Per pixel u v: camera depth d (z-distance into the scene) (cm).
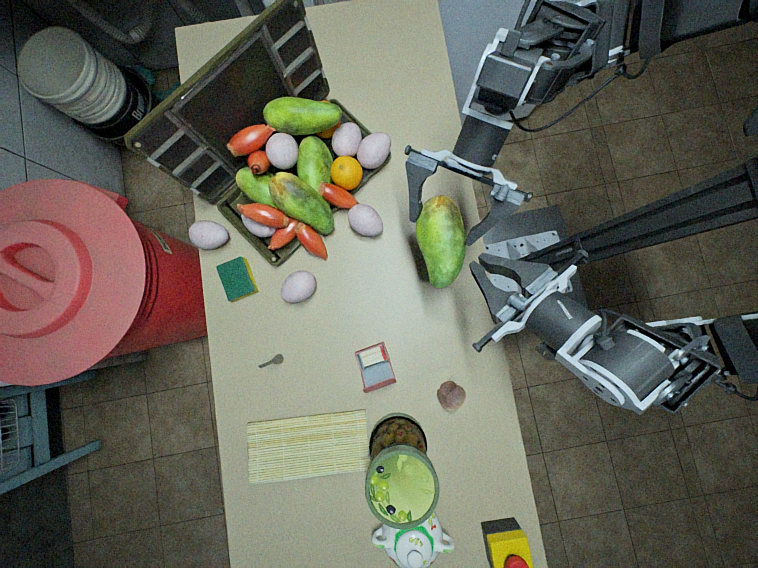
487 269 39.6
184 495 130.4
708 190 35.7
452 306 59.5
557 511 127.8
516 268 36.1
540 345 37.2
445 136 62.8
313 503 56.5
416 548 48.9
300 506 56.5
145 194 143.0
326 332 59.4
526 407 131.7
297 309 59.9
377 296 59.9
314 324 59.6
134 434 133.0
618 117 143.3
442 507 56.2
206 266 61.0
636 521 127.0
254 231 56.0
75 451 122.1
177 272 94.4
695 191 36.3
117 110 111.8
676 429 130.1
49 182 78.7
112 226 77.0
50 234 73.1
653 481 128.3
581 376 29.1
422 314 59.5
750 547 125.6
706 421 130.2
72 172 118.8
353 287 60.2
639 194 139.8
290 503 56.6
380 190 61.9
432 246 43.0
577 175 140.9
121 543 129.0
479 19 85.5
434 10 65.4
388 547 50.5
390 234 61.0
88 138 128.8
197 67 65.0
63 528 129.9
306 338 59.4
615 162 141.3
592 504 127.8
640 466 128.9
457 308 59.5
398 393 58.2
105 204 77.8
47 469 112.0
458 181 61.9
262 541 56.1
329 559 55.6
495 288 35.9
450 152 37.2
